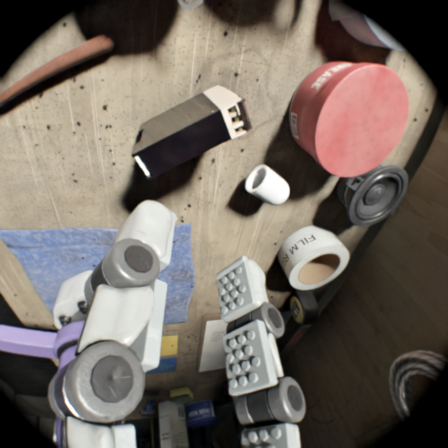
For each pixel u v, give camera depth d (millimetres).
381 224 1751
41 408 3267
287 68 218
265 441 57
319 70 211
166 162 170
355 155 223
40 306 373
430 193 290
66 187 253
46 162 231
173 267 369
